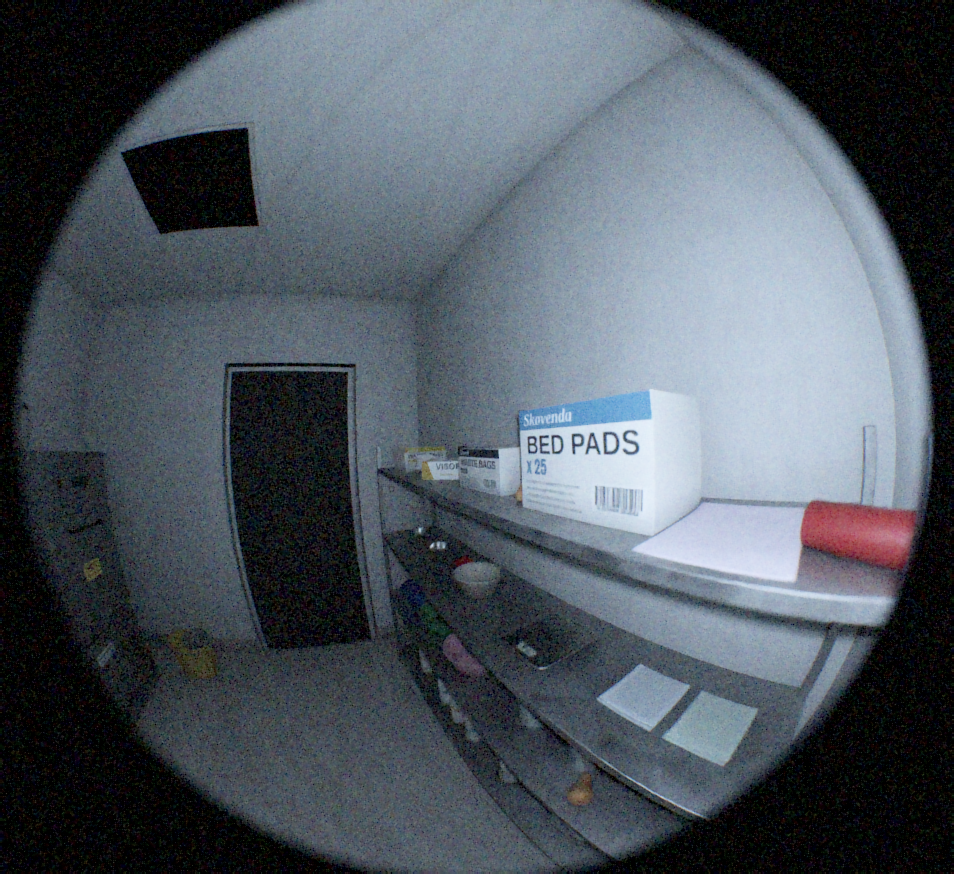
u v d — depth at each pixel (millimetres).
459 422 1518
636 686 394
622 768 209
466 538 1470
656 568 255
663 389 578
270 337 1672
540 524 467
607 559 317
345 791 507
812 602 100
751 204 304
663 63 281
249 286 1505
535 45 344
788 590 125
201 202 683
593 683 446
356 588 1831
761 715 169
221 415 1494
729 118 241
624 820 180
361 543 1981
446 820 426
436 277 1812
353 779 590
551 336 906
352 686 1274
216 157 510
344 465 1880
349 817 364
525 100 569
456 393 1546
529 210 947
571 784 354
